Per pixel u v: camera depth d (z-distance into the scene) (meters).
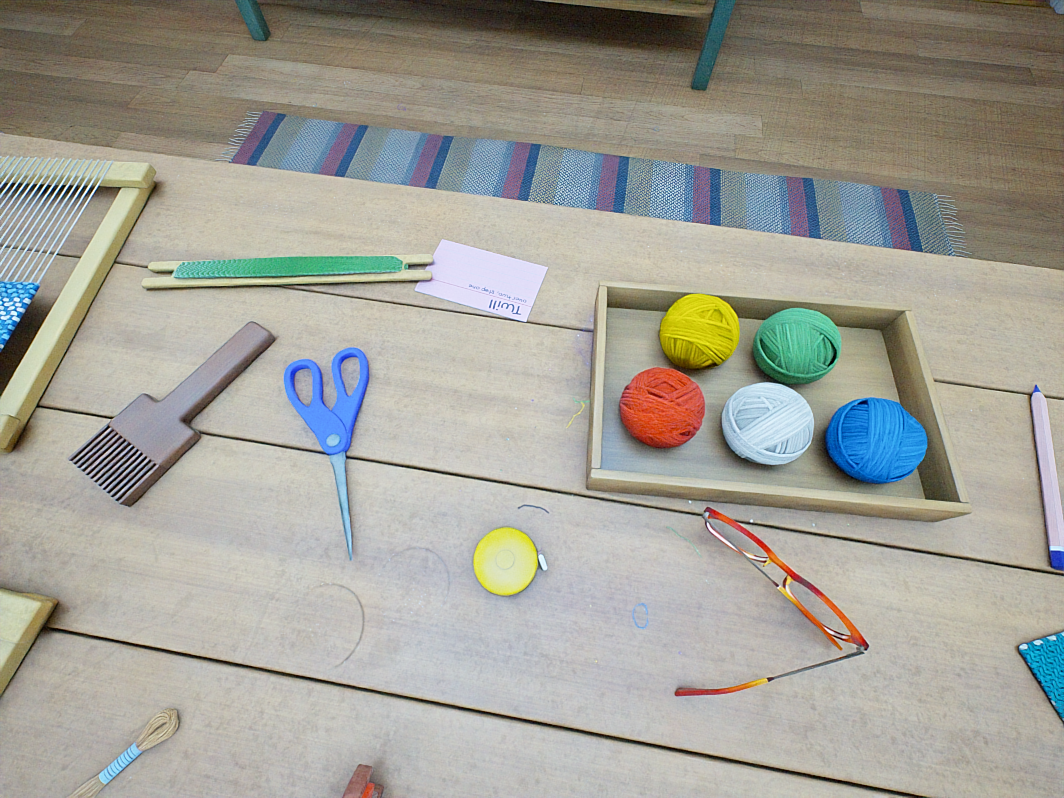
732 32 2.020
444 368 0.468
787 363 0.413
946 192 1.624
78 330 0.482
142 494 0.410
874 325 0.481
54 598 0.372
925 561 0.396
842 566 0.393
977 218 1.574
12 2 2.051
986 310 0.506
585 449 0.434
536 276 0.517
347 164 1.640
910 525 0.408
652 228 0.551
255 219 0.549
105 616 0.370
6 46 1.916
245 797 0.324
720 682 0.356
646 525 0.405
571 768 0.333
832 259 0.534
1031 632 0.374
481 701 0.349
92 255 0.503
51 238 0.533
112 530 0.398
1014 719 0.349
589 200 1.580
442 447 0.433
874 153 1.704
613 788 0.328
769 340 0.422
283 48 1.933
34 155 0.590
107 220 0.525
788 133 1.745
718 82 1.871
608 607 0.378
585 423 0.445
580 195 1.590
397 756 0.335
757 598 0.382
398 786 0.328
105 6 2.047
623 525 0.405
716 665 0.361
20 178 0.529
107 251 0.510
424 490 0.416
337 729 0.341
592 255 0.532
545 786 0.328
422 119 1.754
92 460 0.411
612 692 0.353
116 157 0.590
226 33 1.973
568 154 1.678
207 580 0.383
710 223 1.543
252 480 0.418
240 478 0.419
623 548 0.397
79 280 0.489
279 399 0.452
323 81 1.843
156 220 0.547
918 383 0.431
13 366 0.463
